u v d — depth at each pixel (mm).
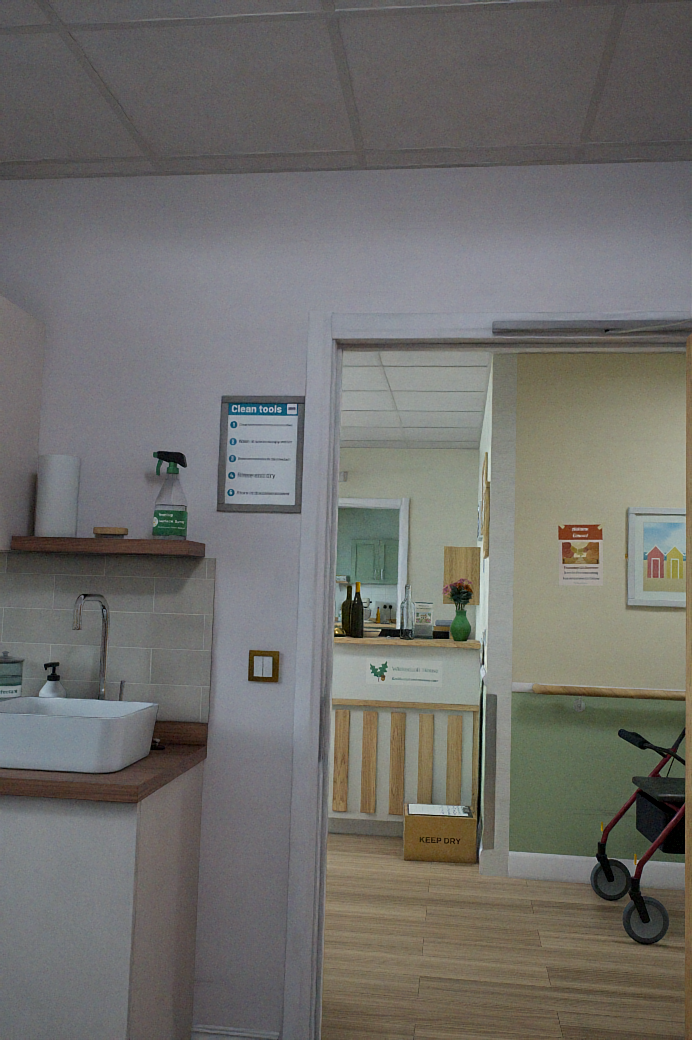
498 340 2528
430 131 2380
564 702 4355
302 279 2597
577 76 2108
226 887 2483
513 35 1962
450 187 2565
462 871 4385
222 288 2626
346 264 2585
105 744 2080
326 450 2537
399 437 7097
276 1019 2437
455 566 6259
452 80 2141
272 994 2444
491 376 4697
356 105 2265
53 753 2091
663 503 4373
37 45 2055
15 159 2615
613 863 4033
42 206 2718
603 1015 2916
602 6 1857
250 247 2625
